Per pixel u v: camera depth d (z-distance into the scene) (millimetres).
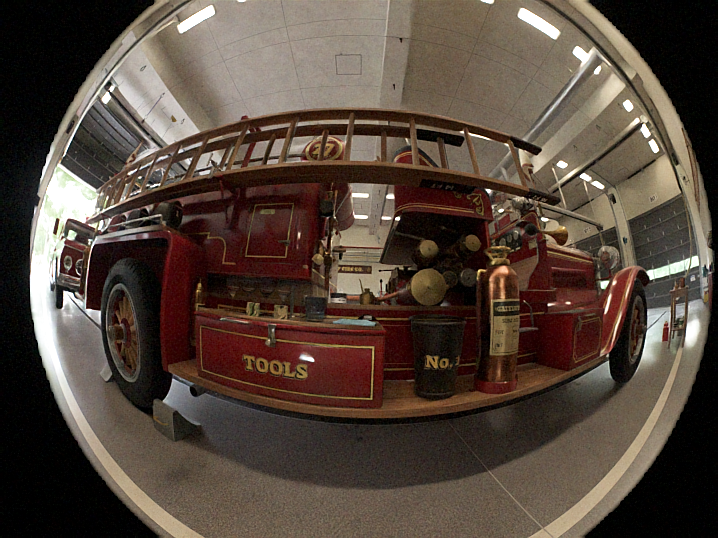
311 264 1063
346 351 666
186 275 799
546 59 1979
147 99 2272
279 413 1250
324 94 4474
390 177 953
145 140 3869
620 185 4633
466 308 1002
